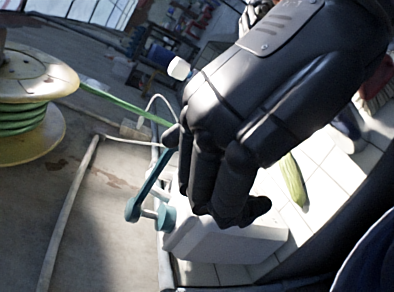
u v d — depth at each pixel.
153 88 1.515
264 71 0.070
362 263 0.334
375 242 0.335
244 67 0.076
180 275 0.323
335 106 0.059
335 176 0.321
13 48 0.350
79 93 0.758
